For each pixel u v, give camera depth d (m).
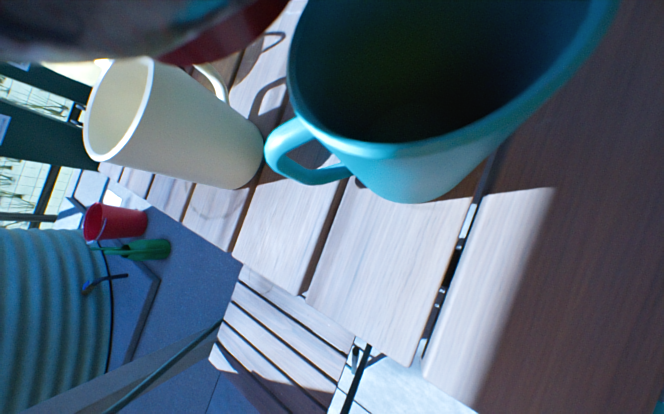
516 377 0.104
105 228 1.329
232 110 0.166
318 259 0.174
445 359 0.116
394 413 0.736
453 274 0.131
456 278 0.122
